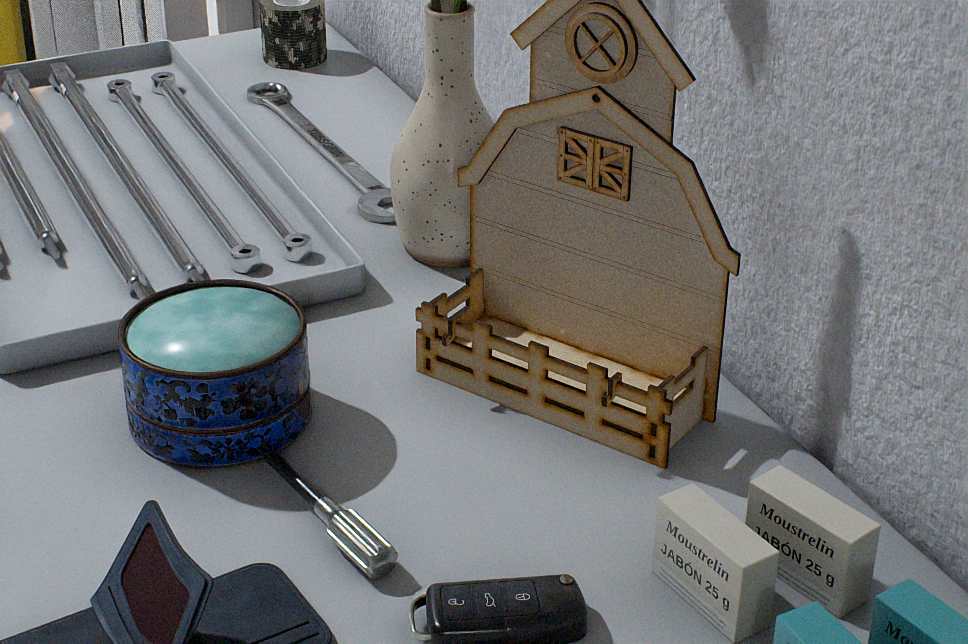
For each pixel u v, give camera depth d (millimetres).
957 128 728
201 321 887
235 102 1282
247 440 863
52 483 855
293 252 1049
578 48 849
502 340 900
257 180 1155
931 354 780
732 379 953
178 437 858
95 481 857
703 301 875
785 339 893
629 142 859
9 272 1039
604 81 848
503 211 931
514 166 912
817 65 812
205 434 855
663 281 885
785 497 775
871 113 781
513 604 751
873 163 788
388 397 927
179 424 854
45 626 745
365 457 877
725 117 898
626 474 866
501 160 916
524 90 1119
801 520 766
